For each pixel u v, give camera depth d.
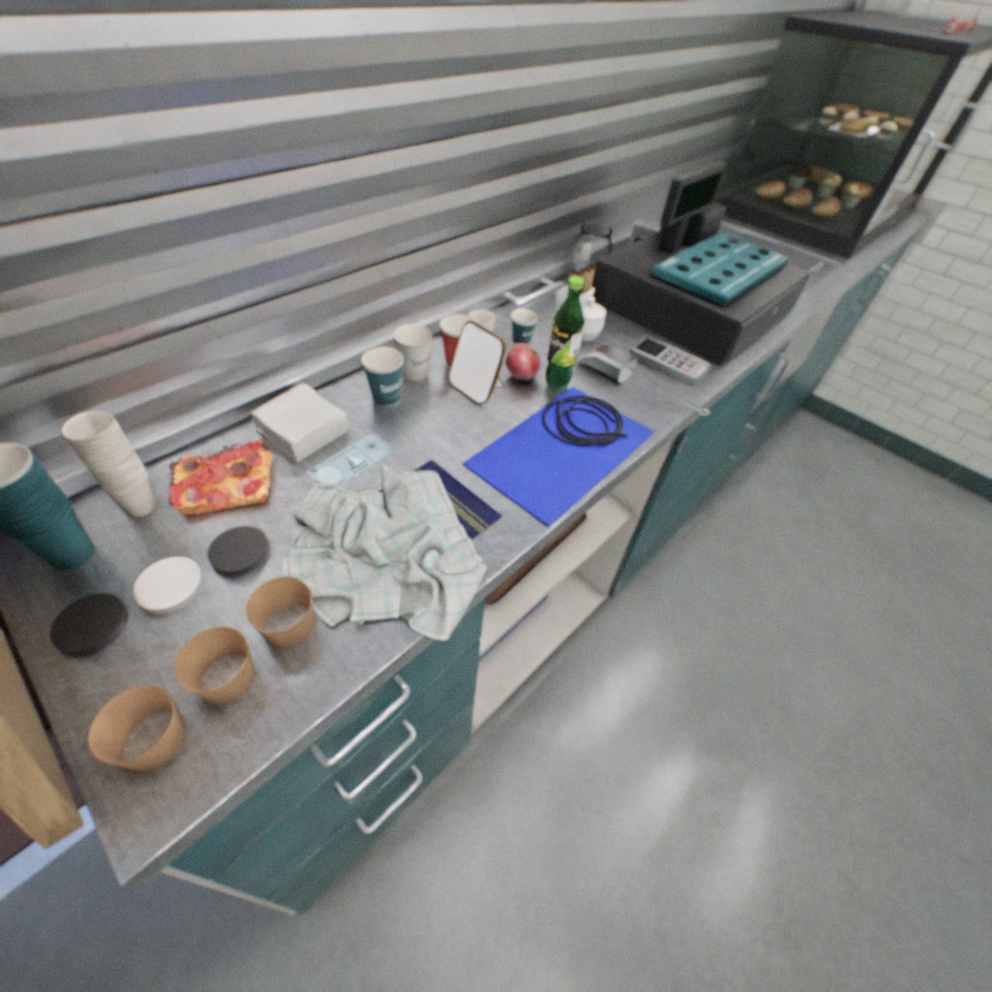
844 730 1.611
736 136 1.787
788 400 2.159
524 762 1.492
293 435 0.902
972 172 1.889
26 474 0.629
